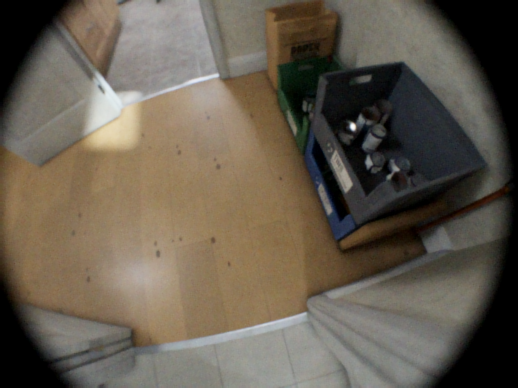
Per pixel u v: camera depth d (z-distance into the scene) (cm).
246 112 130.5
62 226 113.0
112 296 93.4
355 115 85.8
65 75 103.3
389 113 73.8
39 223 116.2
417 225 89.5
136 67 171.4
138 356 81.3
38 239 111.4
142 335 85.0
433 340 16.2
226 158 118.0
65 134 131.7
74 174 128.5
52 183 128.4
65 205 119.0
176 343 82.4
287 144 117.3
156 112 141.1
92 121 136.6
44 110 110.9
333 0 100.6
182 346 81.8
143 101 148.5
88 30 145.0
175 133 130.4
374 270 86.0
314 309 67.2
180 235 102.8
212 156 119.6
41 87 100.0
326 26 100.3
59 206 119.4
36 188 129.0
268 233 98.5
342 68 101.7
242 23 114.2
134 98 151.9
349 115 85.0
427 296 33.9
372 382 23.2
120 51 191.2
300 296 85.8
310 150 95.5
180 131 130.5
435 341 15.9
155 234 104.4
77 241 107.7
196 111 136.2
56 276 100.2
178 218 106.6
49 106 111.1
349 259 89.4
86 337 63.6
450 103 58.7
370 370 23.7
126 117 143.8
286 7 104.1
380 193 50.1
